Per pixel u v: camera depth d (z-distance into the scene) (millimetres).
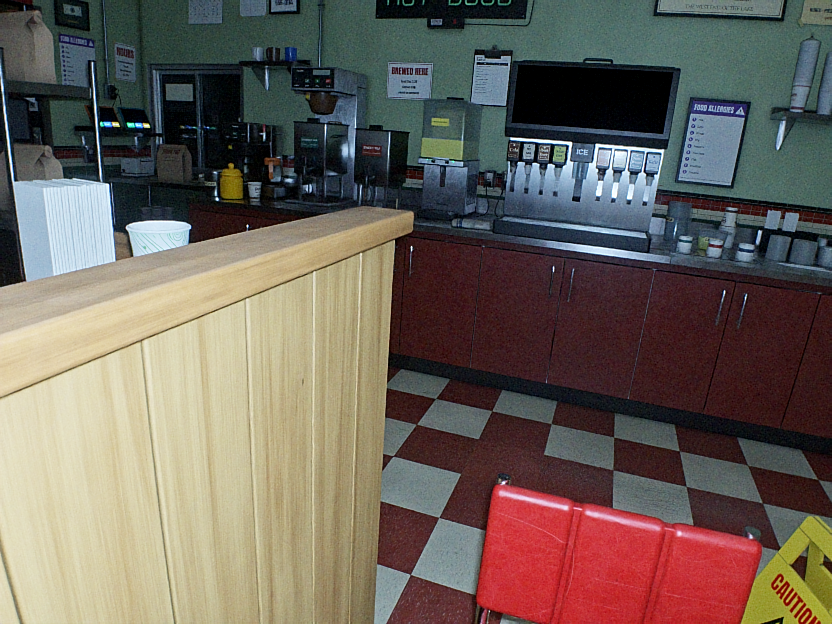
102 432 334
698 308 2526
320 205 3278
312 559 676
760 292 2416
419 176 3560
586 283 2672
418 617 1553
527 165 2720
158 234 673
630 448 2538
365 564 876
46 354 261
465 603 1613
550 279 2727
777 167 2867
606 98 2468
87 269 355
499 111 3283
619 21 2934
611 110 2472
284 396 543
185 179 3816
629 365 2709
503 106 3230
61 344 268
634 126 2454
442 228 2833
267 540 556
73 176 3680
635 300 2615
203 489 441
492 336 2913
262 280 429
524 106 2595
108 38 3732
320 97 3191
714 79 2856
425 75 3364
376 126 3074
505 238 2736
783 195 2893
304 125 3209
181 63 3929
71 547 322
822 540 1102
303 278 541
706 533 724
